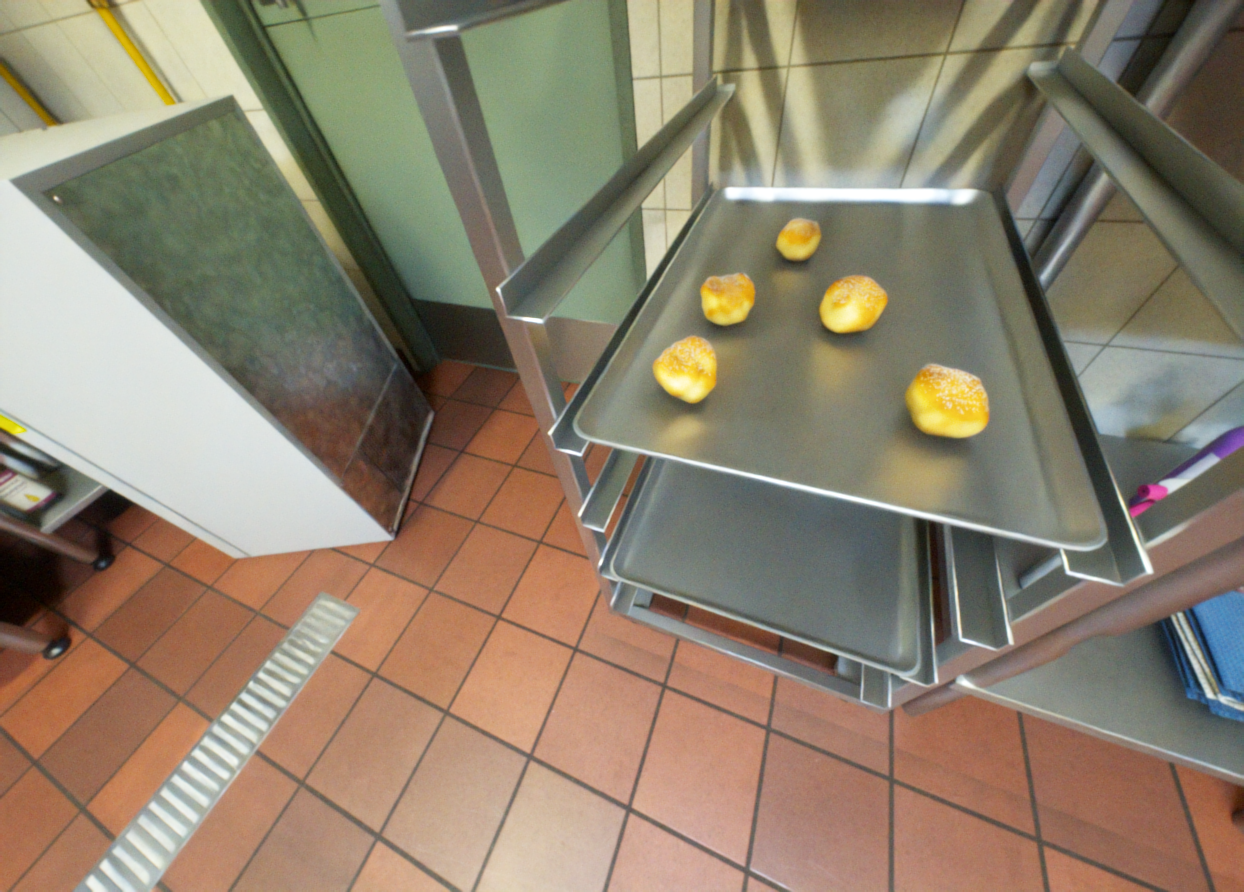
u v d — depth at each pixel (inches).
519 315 11.51
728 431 15.22
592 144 34.32
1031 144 21.06
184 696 36.80
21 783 33.91
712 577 23.25
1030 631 14.30
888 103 24.13
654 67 26.86
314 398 35.45
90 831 31.25
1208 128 20.64
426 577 41.40
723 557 23.92
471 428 54.44
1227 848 24.09
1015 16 20.33
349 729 33.54
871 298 16.52
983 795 26.71
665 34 25.51
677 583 23.27
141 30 38.70
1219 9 16.92
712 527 25.22
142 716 36.14
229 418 30.18
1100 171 21.48
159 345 25.51
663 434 15.50
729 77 25.87
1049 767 27.17
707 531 25.09
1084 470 11.73
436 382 61.72
